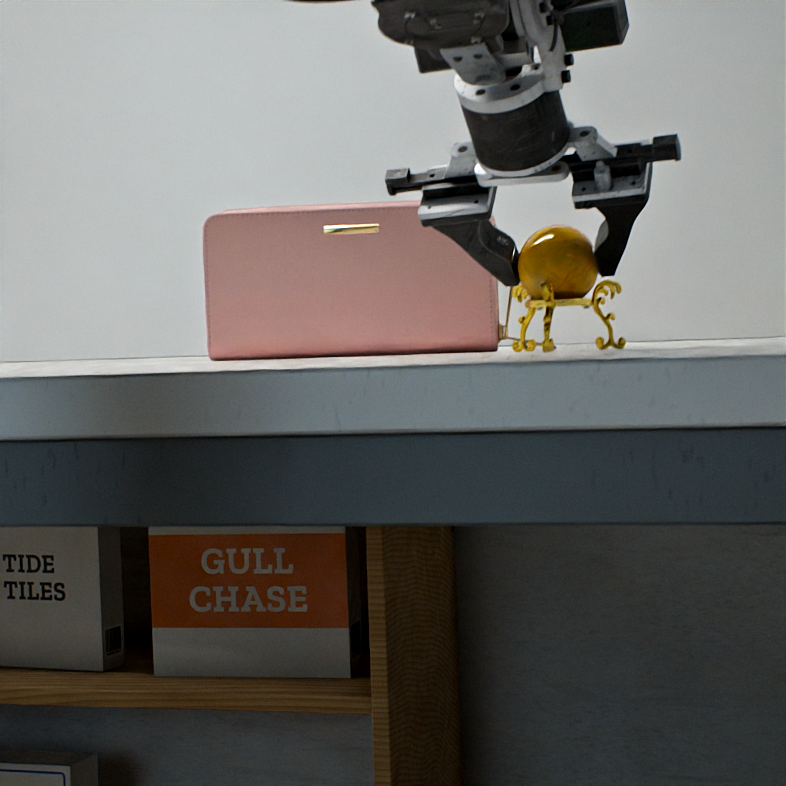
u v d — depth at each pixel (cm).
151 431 82.3
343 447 80.7
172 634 212.5
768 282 159.2
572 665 220.5
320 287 120.6
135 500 83.8
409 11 88.4
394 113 168.6
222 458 82.4
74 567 218.6
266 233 120.8
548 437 78.0
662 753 217.8
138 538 236.5
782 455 75.1
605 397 76.2
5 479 85.7
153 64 175.5
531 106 100.3
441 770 215.0
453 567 222.6
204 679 210.4
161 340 176.4
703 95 160.2
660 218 161.8
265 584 209.7
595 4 103.0
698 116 160.4
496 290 120.3
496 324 119.9
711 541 215.1
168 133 175.3
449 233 109.1
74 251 178.8
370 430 79.3
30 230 180.1
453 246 119.6
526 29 96.4
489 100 99.9
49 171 179.2
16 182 180.3
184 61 174.5
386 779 195.7
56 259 179.4
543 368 76.9
